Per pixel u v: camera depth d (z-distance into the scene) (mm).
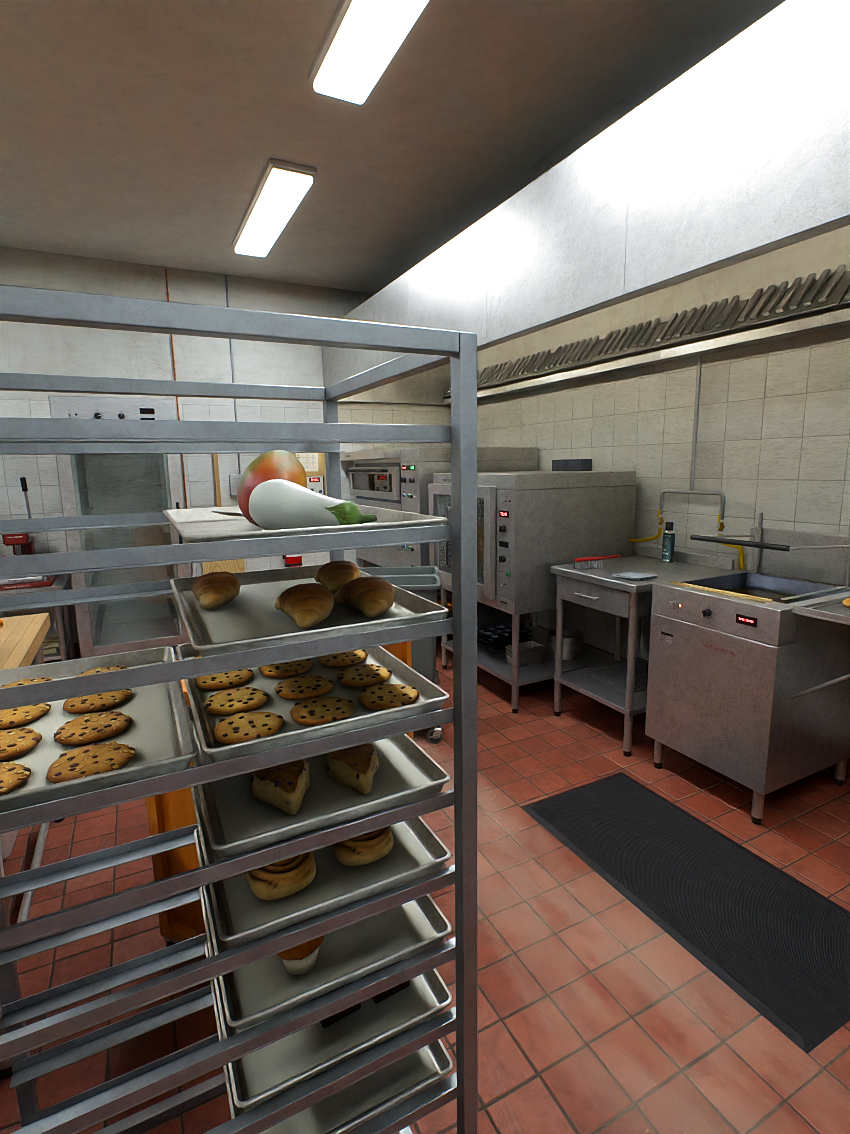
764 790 2267
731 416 3043
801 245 2658
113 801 599
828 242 2558
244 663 640
